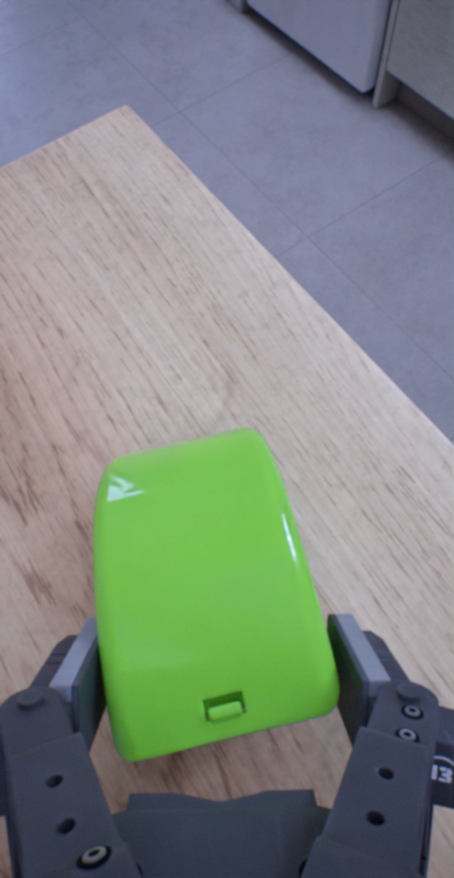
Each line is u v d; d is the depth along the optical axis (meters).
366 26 1.204
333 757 0.178
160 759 0.181
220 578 0.129
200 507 0.142
